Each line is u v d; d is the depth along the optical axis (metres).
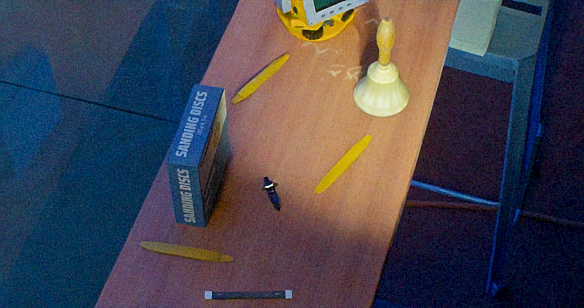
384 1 1.711
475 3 2.093
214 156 1.433
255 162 1.516
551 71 3.008
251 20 1.700
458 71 3.030
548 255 2.607
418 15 1.686
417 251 2.648
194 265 1.411
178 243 1.435
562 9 3.169
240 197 1.478
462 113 2.928
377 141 1.526
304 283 1.382
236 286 1.386
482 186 2.763
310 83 1.606
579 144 2.829
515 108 2.115
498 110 2.927
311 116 1.564
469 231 2.675
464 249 2.641
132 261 1.421
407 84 1.593
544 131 2.867
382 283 2.595
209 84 1.618
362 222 1.438
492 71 2.081
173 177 1.377
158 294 1.385
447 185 2.773
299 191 1.479
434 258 2.630
